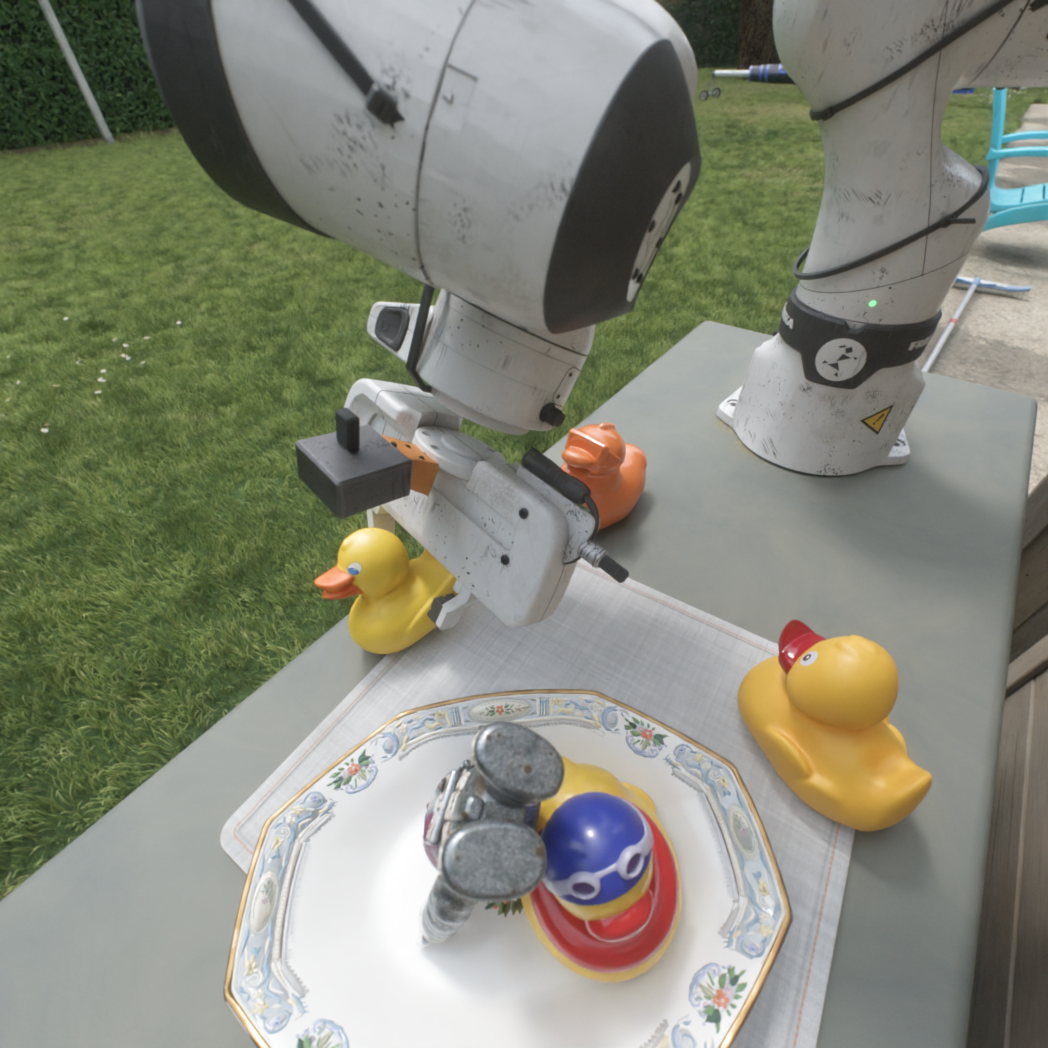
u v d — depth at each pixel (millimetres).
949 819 276
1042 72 305
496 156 138
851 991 229
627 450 452
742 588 394
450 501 302
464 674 343
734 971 210
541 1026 212
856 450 472
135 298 2843
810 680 250
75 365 2300
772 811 278
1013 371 2046
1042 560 927
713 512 456
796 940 239
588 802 200
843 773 254
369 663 356
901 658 347
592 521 259
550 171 137
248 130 156
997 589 386
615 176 139
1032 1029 514
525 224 146
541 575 266
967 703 323
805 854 263
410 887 253
